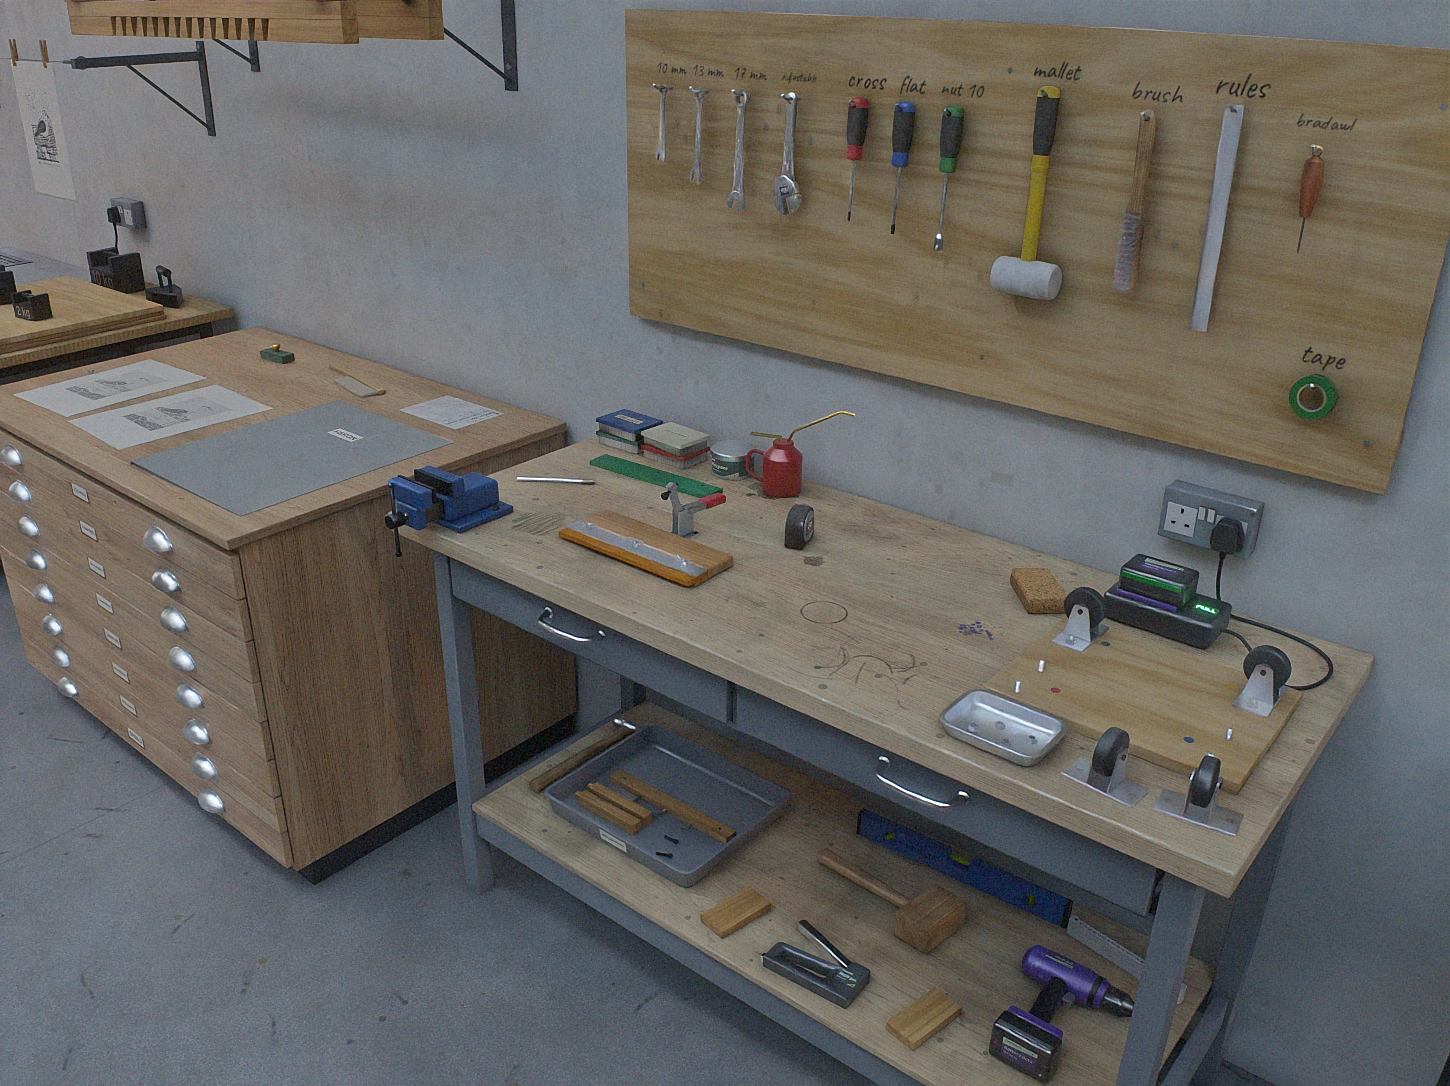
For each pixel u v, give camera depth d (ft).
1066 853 5.135
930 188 6.578
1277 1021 6.956
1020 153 6.184
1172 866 4.601
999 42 6.060
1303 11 5.224
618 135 8.024
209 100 11.058
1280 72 5.276
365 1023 7.477
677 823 8.057
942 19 6.216
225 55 10.682
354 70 9.576
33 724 10.393
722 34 7.112
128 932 8.133
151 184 12.284
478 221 9.197
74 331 10.824
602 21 7.795
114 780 9.694
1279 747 5.189
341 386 9.952
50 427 9.018
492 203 9.031
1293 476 5.924
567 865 7.703
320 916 8.338
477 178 9.049
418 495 6.836
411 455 8.542
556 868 7.849
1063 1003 6.524
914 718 5.376
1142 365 6.135
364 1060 7.213
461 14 8.600
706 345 8.126
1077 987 6.563
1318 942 6.628
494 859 8.931
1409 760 5.987
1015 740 5.204
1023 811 5.212
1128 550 6.632
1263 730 5.203
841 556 6.876
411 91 9.214
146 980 7.740
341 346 10.945
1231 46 5.370
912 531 7.200
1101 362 6.273
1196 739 5.138
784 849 7.848
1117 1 5.724
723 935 7.094
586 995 7.735
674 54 7.384
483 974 7.883
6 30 13.394
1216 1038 6.893
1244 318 5.732
